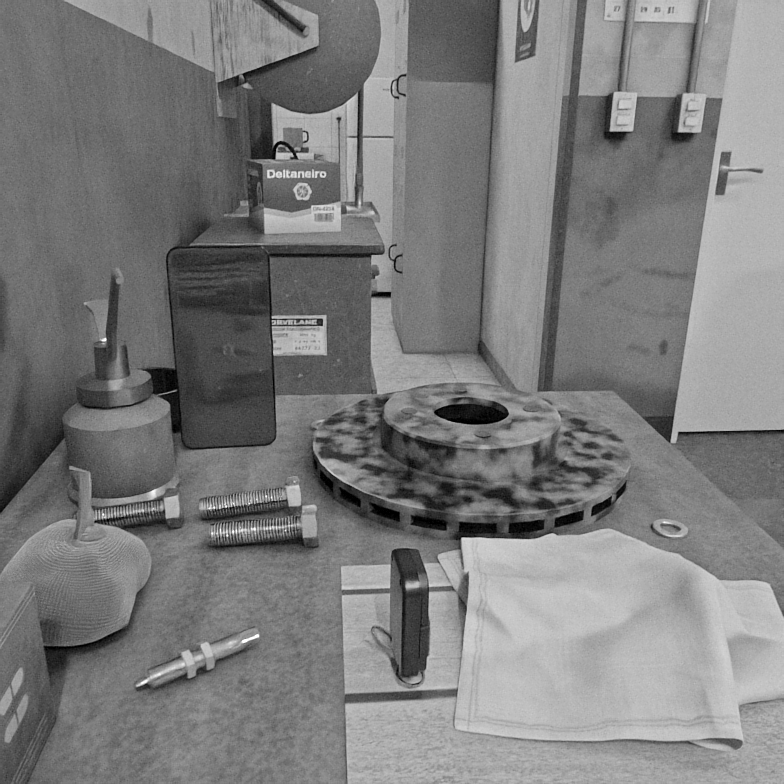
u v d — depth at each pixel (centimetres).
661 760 32.4
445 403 62.5
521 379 312.5
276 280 124.2
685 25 235.7
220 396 61.6
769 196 267.3
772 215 269.8
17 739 29.9
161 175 109.8
